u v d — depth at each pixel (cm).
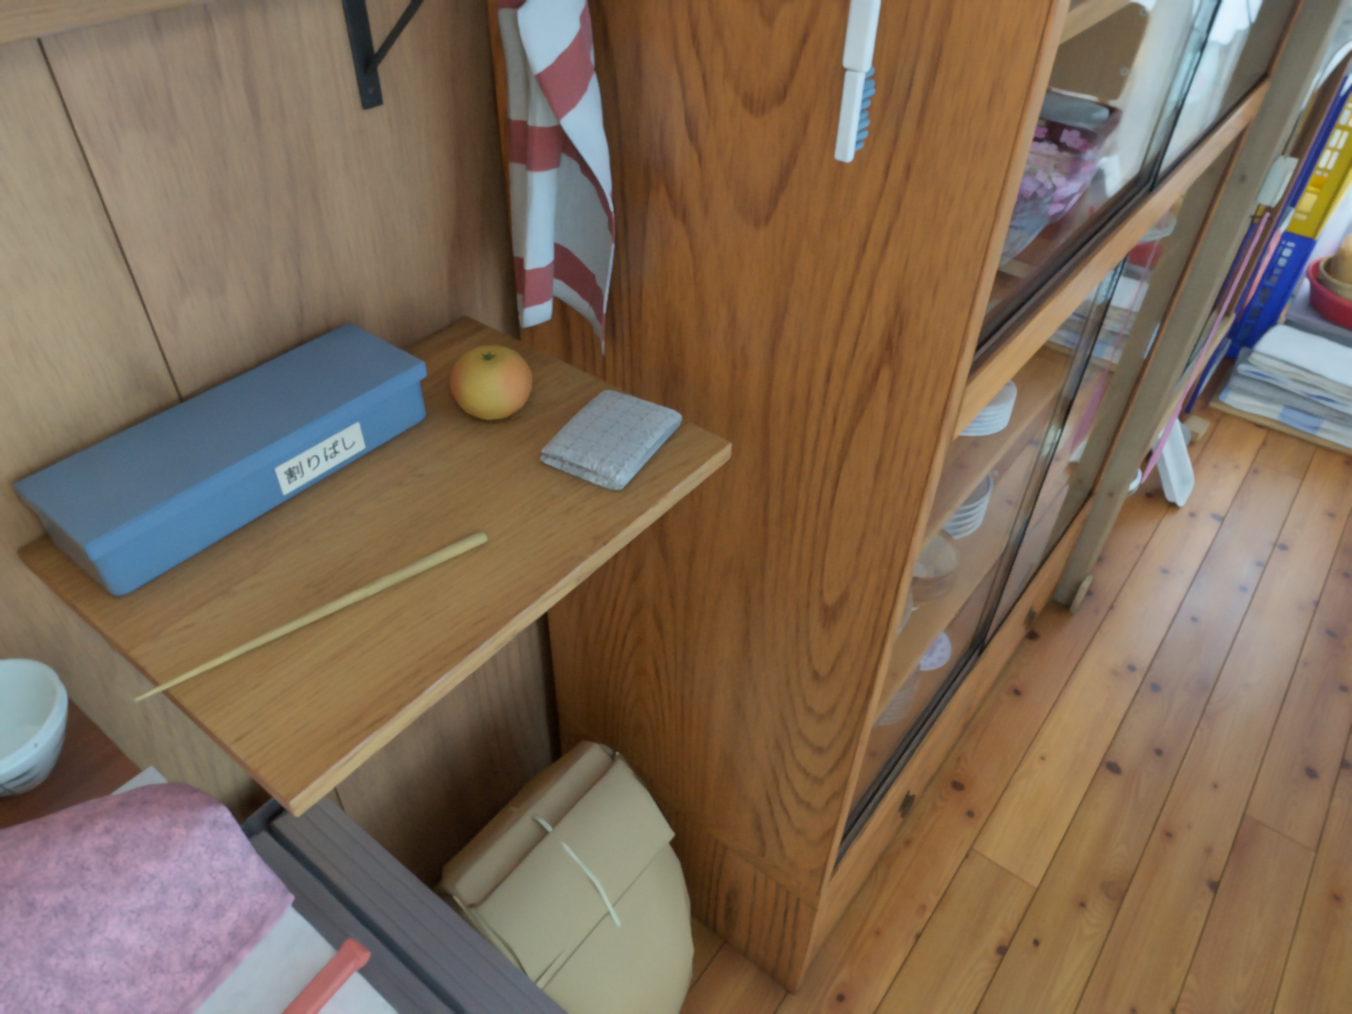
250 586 60.3
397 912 80.2
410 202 75.9
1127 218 85.2
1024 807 150.7
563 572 62.0
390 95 70.3
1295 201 221.0
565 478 69.2
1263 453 222.5
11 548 62.0
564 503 67.1
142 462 61.2
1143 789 153.7
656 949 107.5
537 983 97.2
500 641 58.5
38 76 52.1
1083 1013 127.5
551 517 66.0
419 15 69.3
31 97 52.2
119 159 57.2
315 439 66.0
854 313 64.1
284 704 53.6
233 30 59.3
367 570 61.7
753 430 76.1
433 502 66.9
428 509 66.3
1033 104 50.4
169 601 59.2
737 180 64.3
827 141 58.6
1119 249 85.9
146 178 58.9
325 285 72.8
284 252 68.8
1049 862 143.7
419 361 70.9
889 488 70.3
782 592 84.6
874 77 54.6
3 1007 47.1
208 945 52.2
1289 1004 129.1
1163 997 129.3
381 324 78.9
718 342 73.4
